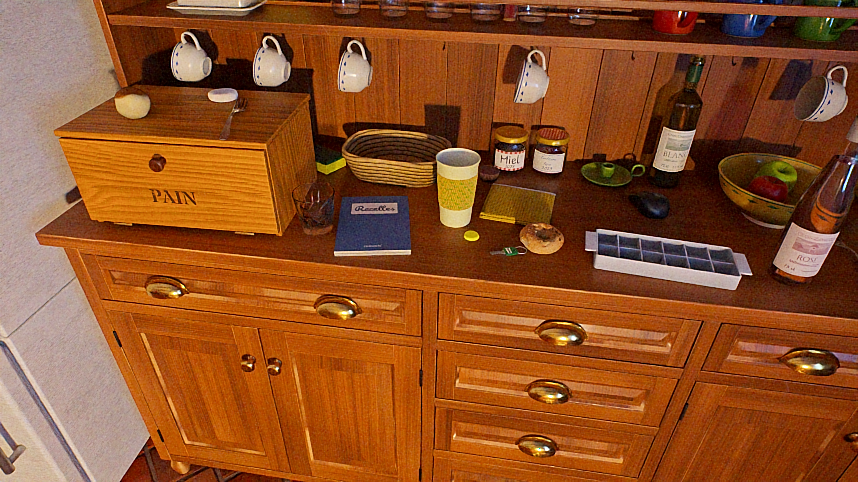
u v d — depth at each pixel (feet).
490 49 4.098
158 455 5.442
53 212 4.005
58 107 3.959
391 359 3.800
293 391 4.181
